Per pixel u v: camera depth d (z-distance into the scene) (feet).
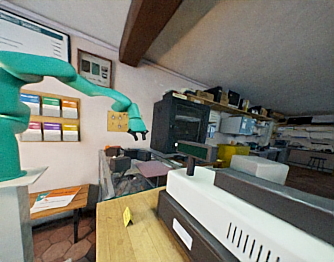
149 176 1.980
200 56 3.910
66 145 3.528
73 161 3.699
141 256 0.745
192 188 0.812
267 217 0.543
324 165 11.624
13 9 2.548
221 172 0.786
